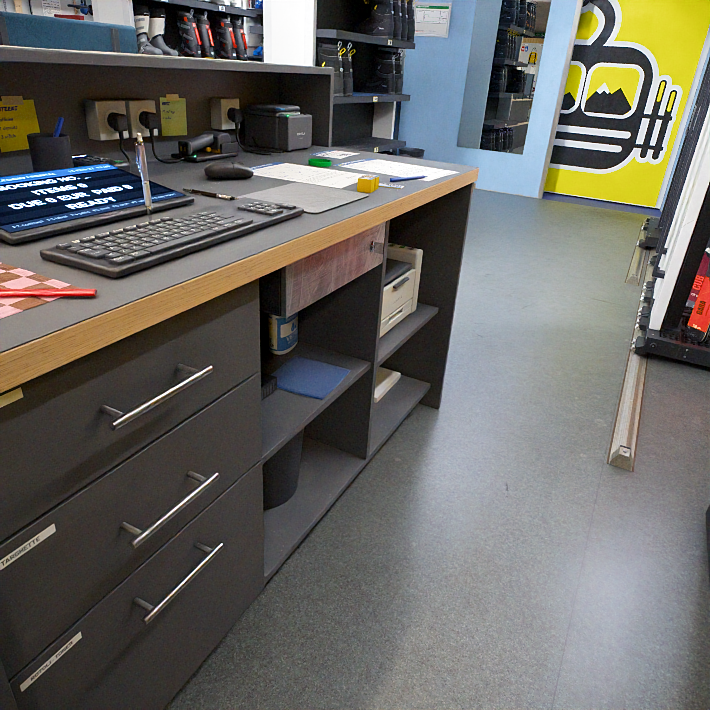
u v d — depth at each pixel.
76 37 2.495
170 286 0.686
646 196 5.792
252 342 0.932
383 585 1.378
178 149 1.473
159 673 0.943
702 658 1.258
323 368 1.452
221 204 1.018
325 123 1.879
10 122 1.162
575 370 2.469
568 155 5.978
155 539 0.839
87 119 1.306
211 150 1.550
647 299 3.246
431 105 6.092
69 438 0.649
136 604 0.828
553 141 5.694
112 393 0.689
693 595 1.413
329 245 1.013
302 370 1.436
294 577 1.382
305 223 0.992
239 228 0.885
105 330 0.614
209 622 1.048
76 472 0.671
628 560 1.503
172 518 0.863
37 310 0.599
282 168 1.469
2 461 0.580
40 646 0.693
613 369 2.502
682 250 2.472
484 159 6.053
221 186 1.225
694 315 2.581
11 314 0.584
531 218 5.079
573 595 1.389
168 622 0.927
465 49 5.729
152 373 0.742
